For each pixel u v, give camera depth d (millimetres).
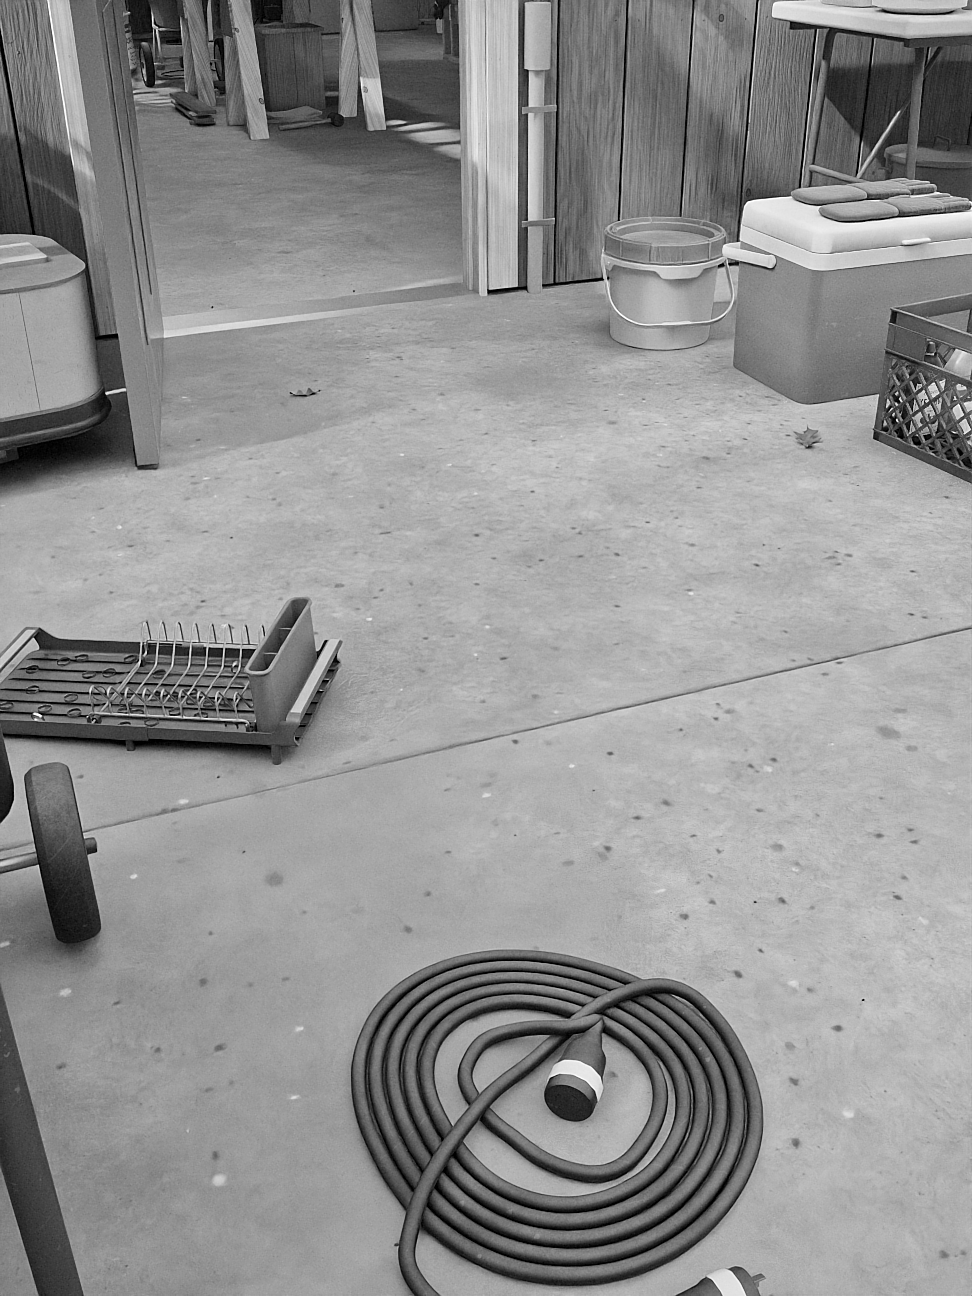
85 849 1381
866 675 1953
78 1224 1163
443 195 5001
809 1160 1214
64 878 1365
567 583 2220
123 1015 1380
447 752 1793
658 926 1490
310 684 1802
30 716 1860
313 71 6899
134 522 2454
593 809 1679
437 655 2018
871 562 2276
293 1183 1199
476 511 2478
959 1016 1365
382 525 2429
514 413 2933
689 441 2775
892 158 3650
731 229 3973
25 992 1411
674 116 3738
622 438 2795
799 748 1791
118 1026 1367
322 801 1699
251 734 1752
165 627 1949
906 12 3245
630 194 3800
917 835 1625
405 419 2908
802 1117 1256
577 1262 1115
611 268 3266
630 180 3780
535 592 2193
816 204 2976
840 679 1944
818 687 1926
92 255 3321
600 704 1893
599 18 3531
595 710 1881
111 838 1639
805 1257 1128
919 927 1482
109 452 2760
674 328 3283
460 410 2954
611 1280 1103
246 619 2124
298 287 3876
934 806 1676
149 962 1448
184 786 1732
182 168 5556
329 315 3608
